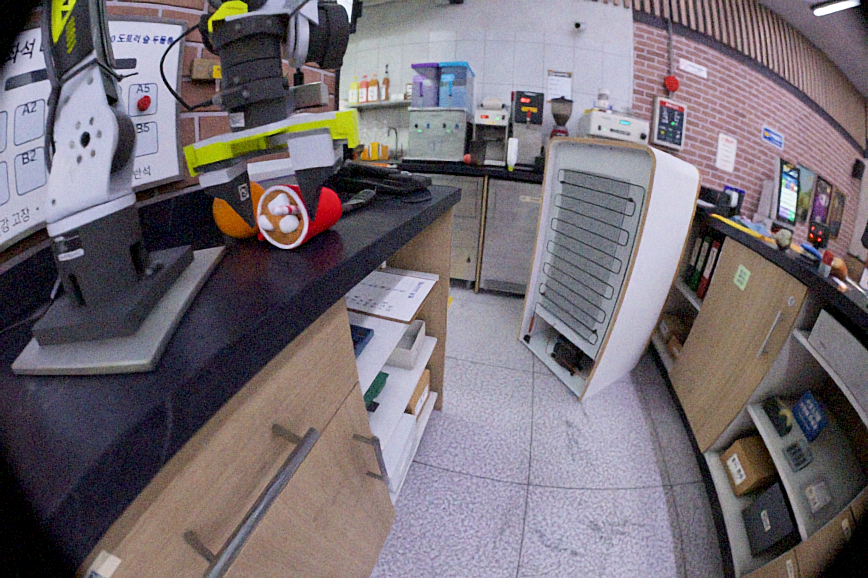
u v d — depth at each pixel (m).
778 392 0.466
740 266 0.688
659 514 0.550
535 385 1.231
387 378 0.748
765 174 1.482
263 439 0.176
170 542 0.060
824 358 0.243
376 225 0.367
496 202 1.749
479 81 2.027
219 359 0.123
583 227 1.061
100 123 0.074
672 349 1.194
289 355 0.213
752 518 0.277
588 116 1.575
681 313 1.355
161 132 0.262
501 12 1.728
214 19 0.111
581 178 1.050
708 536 0.381
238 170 0.219
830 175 1.014
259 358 0.157
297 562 0.184
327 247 0.284
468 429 1.006
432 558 0.532
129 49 0.144
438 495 0.740
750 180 1.578
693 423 0.768
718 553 0.296
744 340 0.610
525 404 1.125
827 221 1.201
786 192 1.216
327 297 0.233
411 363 0.774
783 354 0.429
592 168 0.988
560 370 1.292
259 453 0.169
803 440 0.268
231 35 0.125
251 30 0.128
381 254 0.330
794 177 1.143
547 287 1.321
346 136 0.213
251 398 0.167
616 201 0.898
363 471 0.376
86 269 0.087
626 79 1.689
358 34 2.054
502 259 1.883
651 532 0.498
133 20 0.121
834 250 1.219
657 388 1.132
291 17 0.146
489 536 0.601
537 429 0.997
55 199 0.058
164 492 0.075
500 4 1.697
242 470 0.147
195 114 0.327
